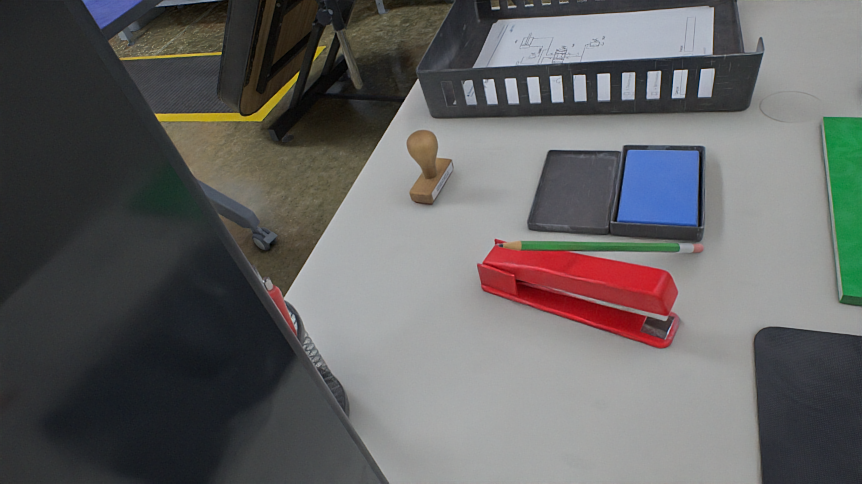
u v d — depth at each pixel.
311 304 0.508
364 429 0.410
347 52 1.530
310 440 0.199
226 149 2.238
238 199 1.976
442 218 0.553
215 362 0.153
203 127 2.409
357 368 0.449
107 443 0.126
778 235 0.454
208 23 3.313
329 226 0.580
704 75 0.619
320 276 0.531
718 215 0.482
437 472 0.376
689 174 0.504
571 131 0.608
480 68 0.612
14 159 0.102
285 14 1.836
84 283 0.117
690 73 0.554
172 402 0.141
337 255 0.547
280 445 0.184
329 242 0.563
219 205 1.664
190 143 2.334
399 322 0.473
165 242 0.134
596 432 0.373
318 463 0.206
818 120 0.539
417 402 0.416
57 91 0.108
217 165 2.166
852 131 0.506
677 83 0.619
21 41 0.101
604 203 0.516
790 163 0.507
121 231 0.123
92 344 0.120
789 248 0.443
